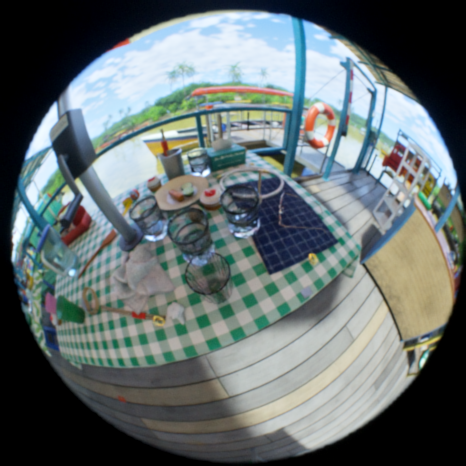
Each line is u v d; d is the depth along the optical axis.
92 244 0.343
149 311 0.238
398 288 0.580
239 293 0.267
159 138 3.200
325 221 0.371
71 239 0.340
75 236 0.351
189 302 0.256
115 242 0.347
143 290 0.251
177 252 0.324
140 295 0.246
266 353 0.704
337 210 1.471
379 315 0.692
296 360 0.648
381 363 0.372
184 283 0.279
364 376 0.374
